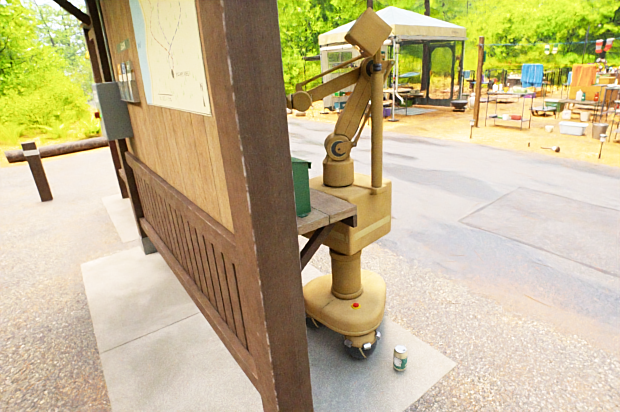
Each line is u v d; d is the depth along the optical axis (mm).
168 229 2181
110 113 2221
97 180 5321
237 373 1775
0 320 2252
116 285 2574
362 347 1740
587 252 2673
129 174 2769
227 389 1684
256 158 876
